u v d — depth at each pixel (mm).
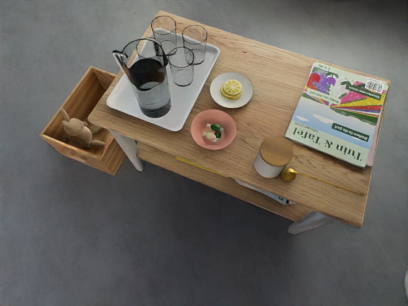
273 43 1531
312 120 800
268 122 810
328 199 721
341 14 1614
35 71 1441
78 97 1221
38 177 1220
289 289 1055
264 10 1627
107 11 1613
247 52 913
